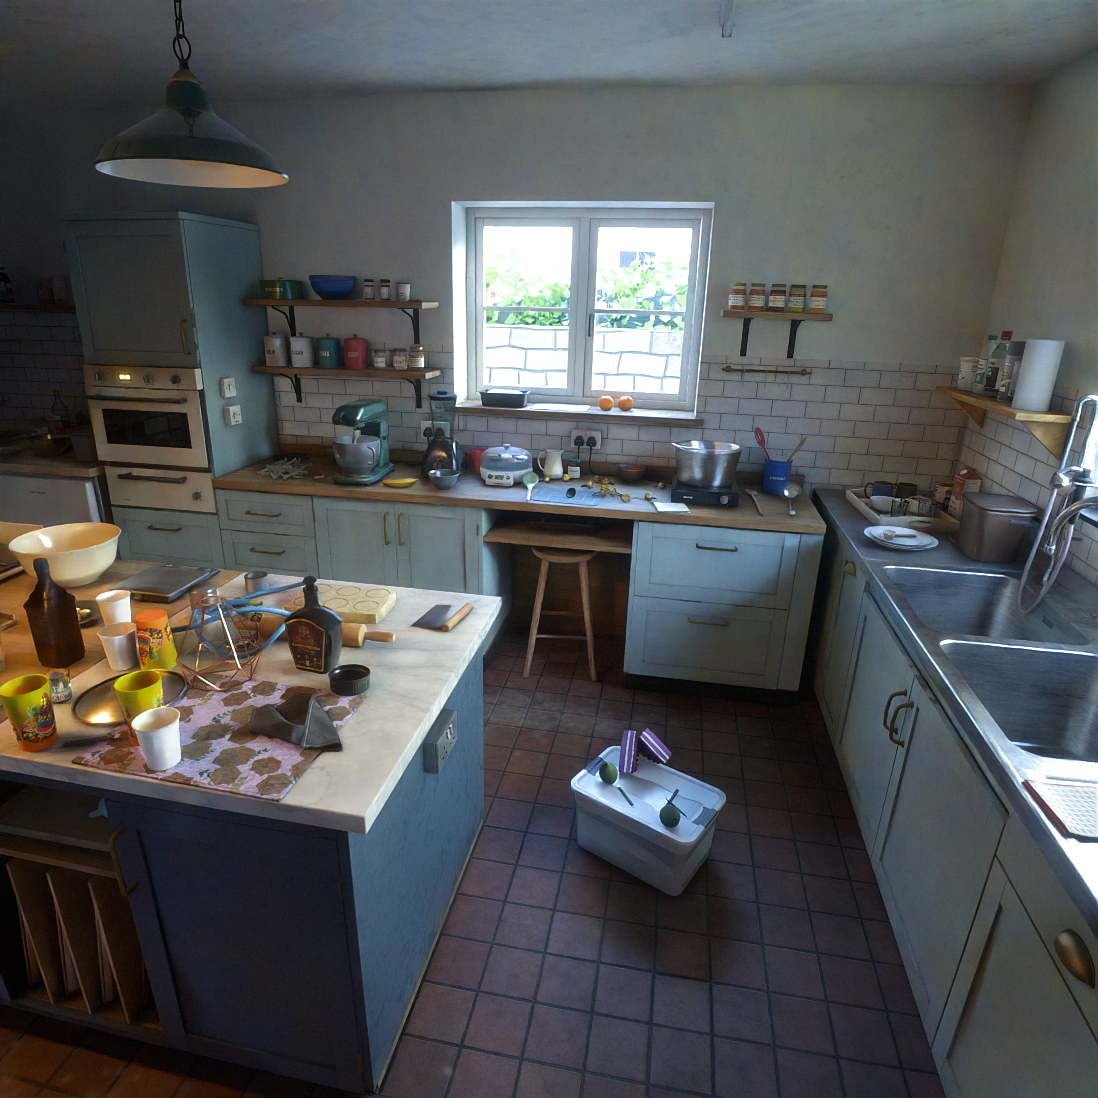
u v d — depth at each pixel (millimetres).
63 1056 1624
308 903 1313
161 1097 1549
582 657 3583
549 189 3144
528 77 2859
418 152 3194
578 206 3317
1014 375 2502
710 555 2950
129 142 1187
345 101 3179
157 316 3061
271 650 1704
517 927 2025
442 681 1588
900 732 1980
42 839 1462
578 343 3561
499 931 2010
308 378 3654
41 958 1568
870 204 2930
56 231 3646
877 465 3270
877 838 2086
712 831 2245
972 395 2696
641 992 1837
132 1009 1580
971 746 1574
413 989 1678
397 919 1523
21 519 3506
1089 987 1047
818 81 2786
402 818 1503
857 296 3054
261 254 3481
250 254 3392
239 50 2580
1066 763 1342
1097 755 1770
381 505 3151
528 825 2426
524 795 2573
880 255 2985
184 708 1448
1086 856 1108
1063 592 2178
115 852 1307
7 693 1293
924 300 3009
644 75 2793
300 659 1601
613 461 3498
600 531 3219
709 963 1924
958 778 1599
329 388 3651
